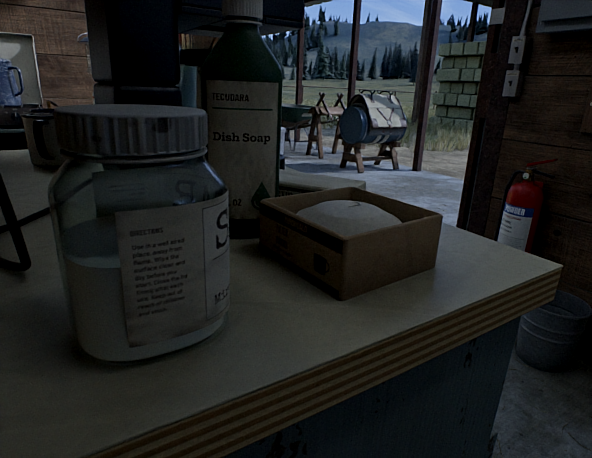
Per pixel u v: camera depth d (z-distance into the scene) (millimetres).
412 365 253
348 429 253
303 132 9919
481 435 374
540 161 1651
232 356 207
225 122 327
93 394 177
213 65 314
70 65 2175
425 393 292
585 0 1422
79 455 147
